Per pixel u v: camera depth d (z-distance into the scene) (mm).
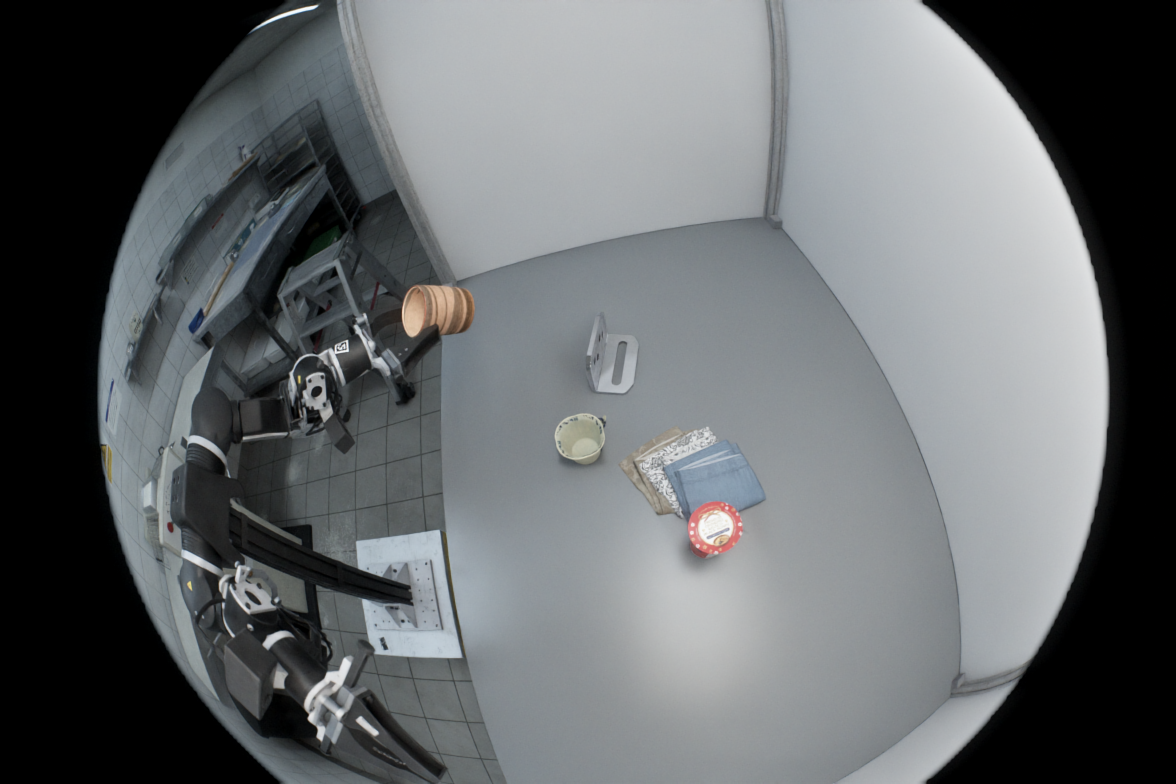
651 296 854
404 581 868
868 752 266
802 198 790
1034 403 238
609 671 488
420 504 1529
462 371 811
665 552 582
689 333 790
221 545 289
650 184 855
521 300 896
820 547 541
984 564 336
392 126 568
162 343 881
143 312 603
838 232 702
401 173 649
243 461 1702
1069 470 125
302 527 1469
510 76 557
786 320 781
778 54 518
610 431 701
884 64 275
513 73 552
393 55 416
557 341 819
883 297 621
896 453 594
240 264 1446
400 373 458
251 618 143
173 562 482
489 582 582
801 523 569
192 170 741
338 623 1231
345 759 732
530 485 666
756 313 799
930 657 350
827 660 431
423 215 765
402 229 2744
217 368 1071
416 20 357
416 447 1675
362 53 361
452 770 843
